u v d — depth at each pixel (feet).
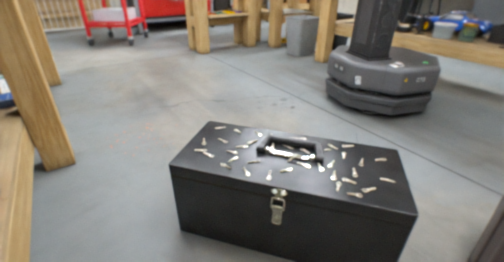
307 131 3.859
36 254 2.114
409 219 1.586
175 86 5.415
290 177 1.854
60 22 10.877
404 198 1.679
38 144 2.848
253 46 8.568
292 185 1.782
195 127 3.941
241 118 4.196
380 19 3.865
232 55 7.601
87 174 2.984
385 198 1.679
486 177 2.979
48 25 10.701
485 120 4.204
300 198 1.756
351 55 4.401
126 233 2.299
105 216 2.461
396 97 4.080
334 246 1.872
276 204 1.844
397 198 1.679
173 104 4.648
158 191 2.757
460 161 3.242
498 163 3.206
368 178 1.847
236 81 5.694
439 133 3.834
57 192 2.730
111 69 6.405
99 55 7.560
